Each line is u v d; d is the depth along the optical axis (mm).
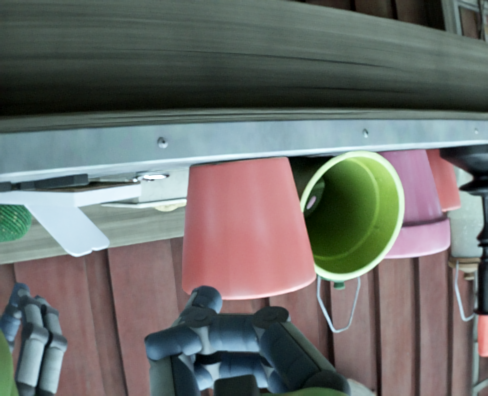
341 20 405
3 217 605
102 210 834
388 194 474
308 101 384
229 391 153
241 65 350
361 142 361
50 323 429
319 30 391
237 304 1017
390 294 1279
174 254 960
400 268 1300
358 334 1212
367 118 366
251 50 354
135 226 868
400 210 467
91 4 289
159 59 315
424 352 1370
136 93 307
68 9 281
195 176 373
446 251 1452
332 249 494
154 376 216
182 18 324
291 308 1095
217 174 360
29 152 234
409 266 1350
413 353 1371
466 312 1494
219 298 280
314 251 482
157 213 891
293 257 361
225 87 343
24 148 233
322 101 392
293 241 364
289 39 374
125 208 857
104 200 487
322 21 393
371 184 486
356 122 358
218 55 339
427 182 604
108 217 840
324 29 394
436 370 1408
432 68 475
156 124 273
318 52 390
